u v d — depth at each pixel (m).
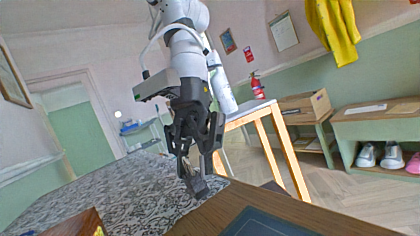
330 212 0.171
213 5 2.262
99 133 5.497
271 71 1.921
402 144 1.273
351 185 1.222
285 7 1.591
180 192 0.329
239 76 2.362
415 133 0.968
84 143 5.263
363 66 1.312
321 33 1.349
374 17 1.177
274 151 2.201
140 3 3.068
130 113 3.480
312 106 1.397
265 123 2.299
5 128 0.807
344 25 1.210
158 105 3.785
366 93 1.356
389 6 1.110
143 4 3.127
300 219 0.176
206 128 0.307
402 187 1.064
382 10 1.139
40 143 1.138
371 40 1.228
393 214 0.934
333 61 1.451
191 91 0.297
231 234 0.166
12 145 0.800
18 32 2.640
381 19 1.156
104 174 0.740
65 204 0.535
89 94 3.158
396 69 1.185
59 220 0.424
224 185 0.294
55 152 1.330
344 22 1.209
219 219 0.221
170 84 0.240
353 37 1.192
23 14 2.366
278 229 0.152
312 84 1.652
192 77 0.304
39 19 2.551
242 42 2.117
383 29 1.153
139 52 3.705
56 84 2.934
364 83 1.344
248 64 2.168
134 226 0.276
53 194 0.745
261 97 2.067
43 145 1.174
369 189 1.136
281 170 1.734
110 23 3.292
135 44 3.681
